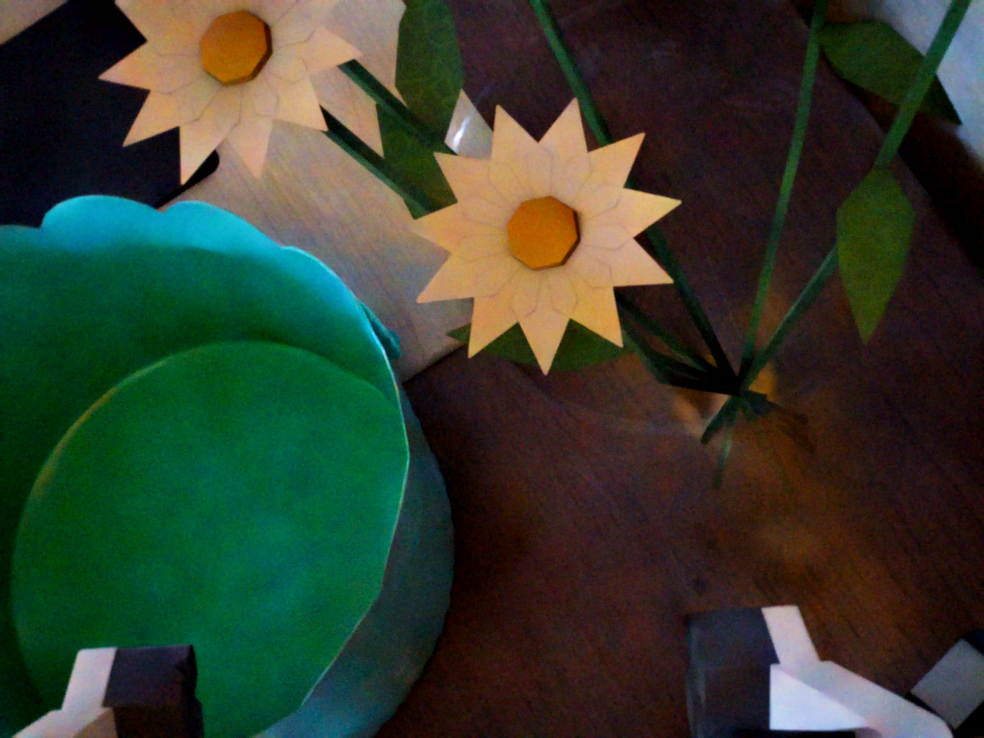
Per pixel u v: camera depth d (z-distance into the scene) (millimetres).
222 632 690
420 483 598
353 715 623
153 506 709
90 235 632
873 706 231
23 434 704
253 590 692
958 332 671
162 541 704
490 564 682
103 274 658
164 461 713
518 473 689
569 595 673
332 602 685
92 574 707
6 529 711
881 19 710
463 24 744
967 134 690
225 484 705
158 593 699
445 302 710
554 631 670
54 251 637
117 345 705
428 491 617
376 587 684
